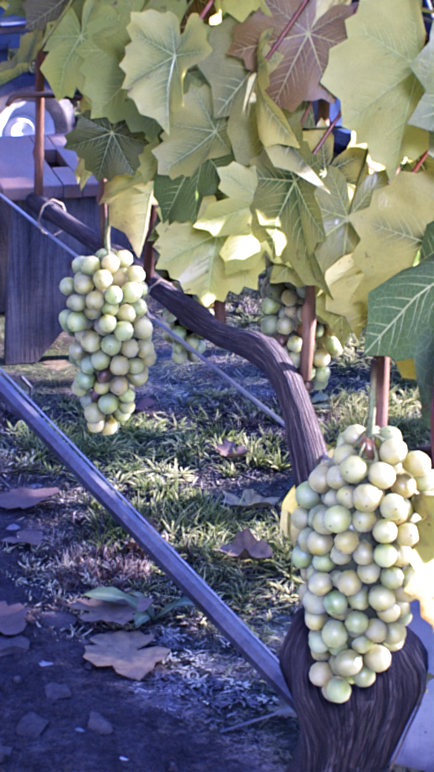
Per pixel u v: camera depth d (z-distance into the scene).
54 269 3.304
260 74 0.755
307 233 0.873
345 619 1.019
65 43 1.074
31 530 2.693
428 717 2.160
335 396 3.231
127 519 1.790
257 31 0.855
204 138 0.986
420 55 0.667
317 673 1.056
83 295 1.325
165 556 1.720
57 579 2.580
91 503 2.814
